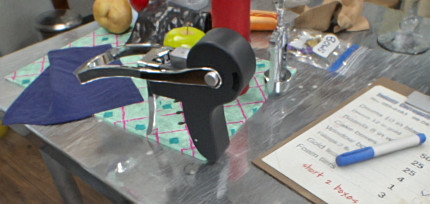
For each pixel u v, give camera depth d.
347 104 0.627
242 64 0.410
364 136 0.569
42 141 0.586
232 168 0.531
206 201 0.489
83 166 0.537
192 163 0.538
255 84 0.666
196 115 0.484
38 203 1.726
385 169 0.521
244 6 0.544
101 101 0.632
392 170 0.520
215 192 0.500
